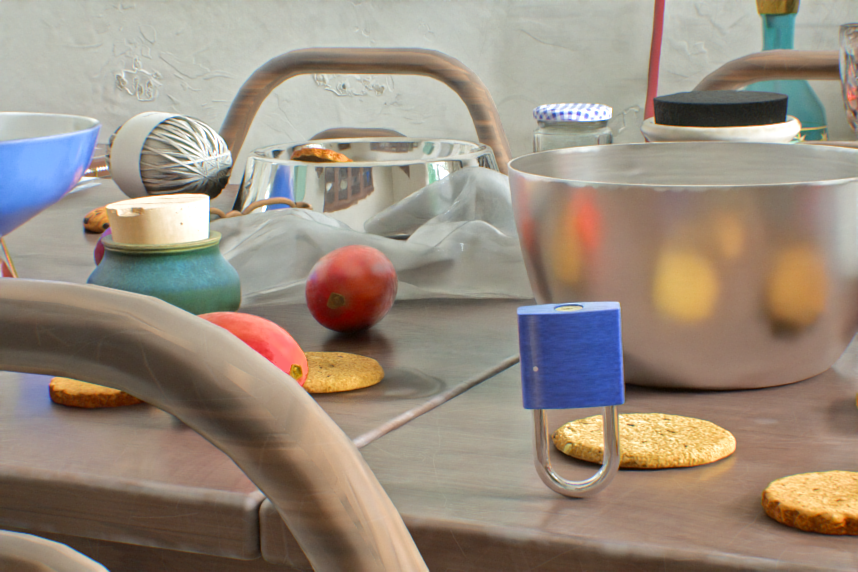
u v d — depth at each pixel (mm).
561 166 1003
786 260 848
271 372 499
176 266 1019
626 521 688
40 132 1434
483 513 701
